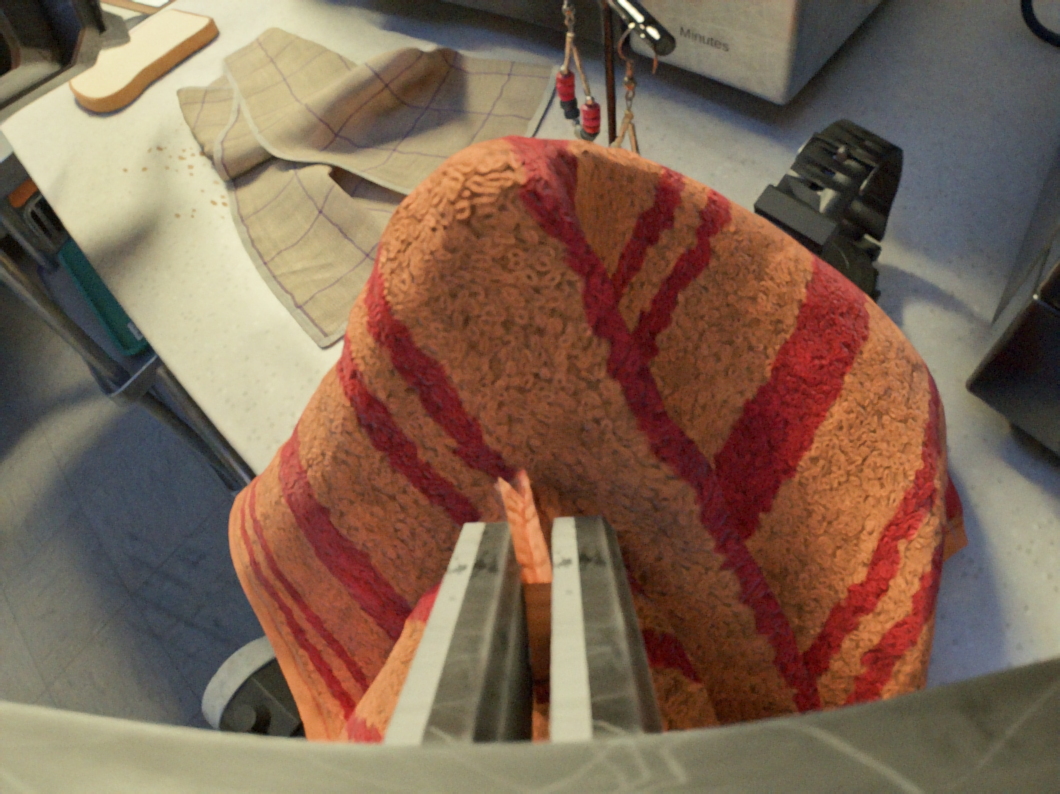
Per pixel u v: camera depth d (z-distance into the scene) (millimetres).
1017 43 295
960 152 251
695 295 133
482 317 91
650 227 128
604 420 96
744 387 135
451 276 90
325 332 241
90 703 1053
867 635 122
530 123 288
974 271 217
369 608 145
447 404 101
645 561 111
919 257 224
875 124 265
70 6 246
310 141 291
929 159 250
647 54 276
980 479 177
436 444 107
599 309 90
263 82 345
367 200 276
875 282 206
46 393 1485
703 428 136
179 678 1067
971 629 155
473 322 92
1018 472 176
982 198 235
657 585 113
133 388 740
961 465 181
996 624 154
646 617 105
